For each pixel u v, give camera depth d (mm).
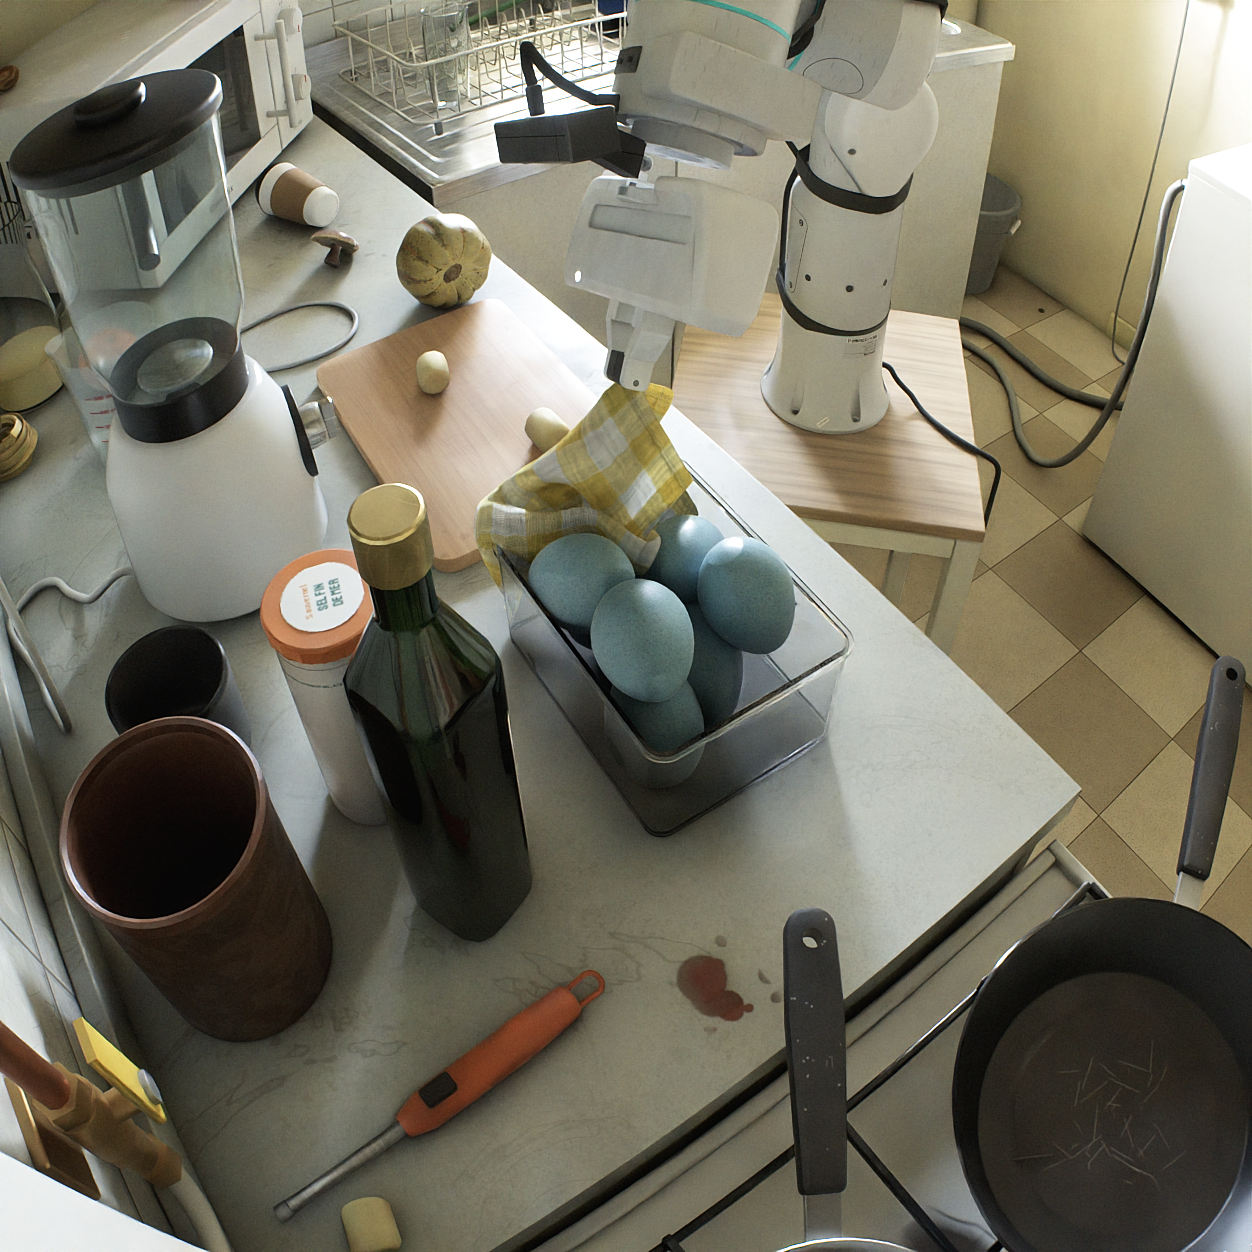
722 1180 550
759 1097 575
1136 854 1612
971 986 623
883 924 611
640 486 688
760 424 1213
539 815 662
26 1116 327
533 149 546
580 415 889
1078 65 2232
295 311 1034
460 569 794
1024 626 1932
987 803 663
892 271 1095
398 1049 561
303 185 1118
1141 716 1793
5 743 628
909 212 1832
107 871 515
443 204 1240
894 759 686
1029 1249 460
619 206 617
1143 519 1904
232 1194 498
